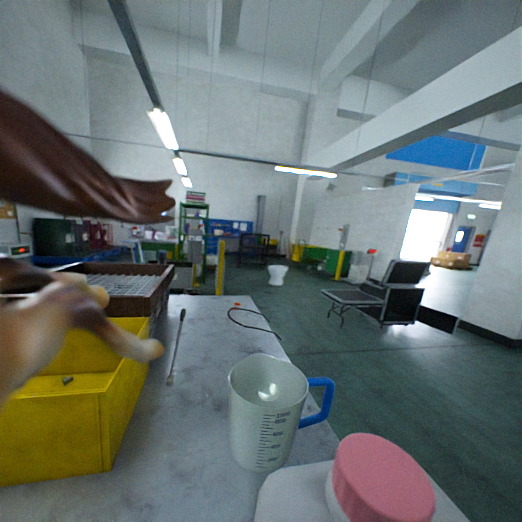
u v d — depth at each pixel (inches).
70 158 2.25
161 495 10.61
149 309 20.44
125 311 20.06
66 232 179.60
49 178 2.14
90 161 2.54
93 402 10.34
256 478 11.62
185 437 13.56
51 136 2.06
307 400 17.23
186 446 13.02
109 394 10.71
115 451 12.01
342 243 194.44
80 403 10.23
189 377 18.85
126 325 17.91
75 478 11.05
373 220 198.73
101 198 2.74
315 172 164.93
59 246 177.61
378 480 4.08
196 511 10.12
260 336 26.85
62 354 17.49
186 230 147.37
